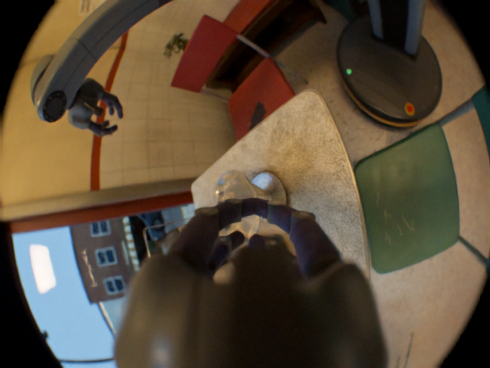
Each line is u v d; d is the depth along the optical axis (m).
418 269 0.370
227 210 0.130
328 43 0.673
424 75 0.186
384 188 0.305
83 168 0.394
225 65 0.943
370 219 0.342
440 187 0.153
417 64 0.194
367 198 0.349
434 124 0.149
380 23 0.204
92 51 0.068
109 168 0.506
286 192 0.276
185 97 0.937
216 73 0.954
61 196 0.253
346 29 0.395
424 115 0.248
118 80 0.576
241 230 0.263
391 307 0.462
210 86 1.148
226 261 0.466
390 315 0.446
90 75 0.409
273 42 0.837
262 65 0.575
